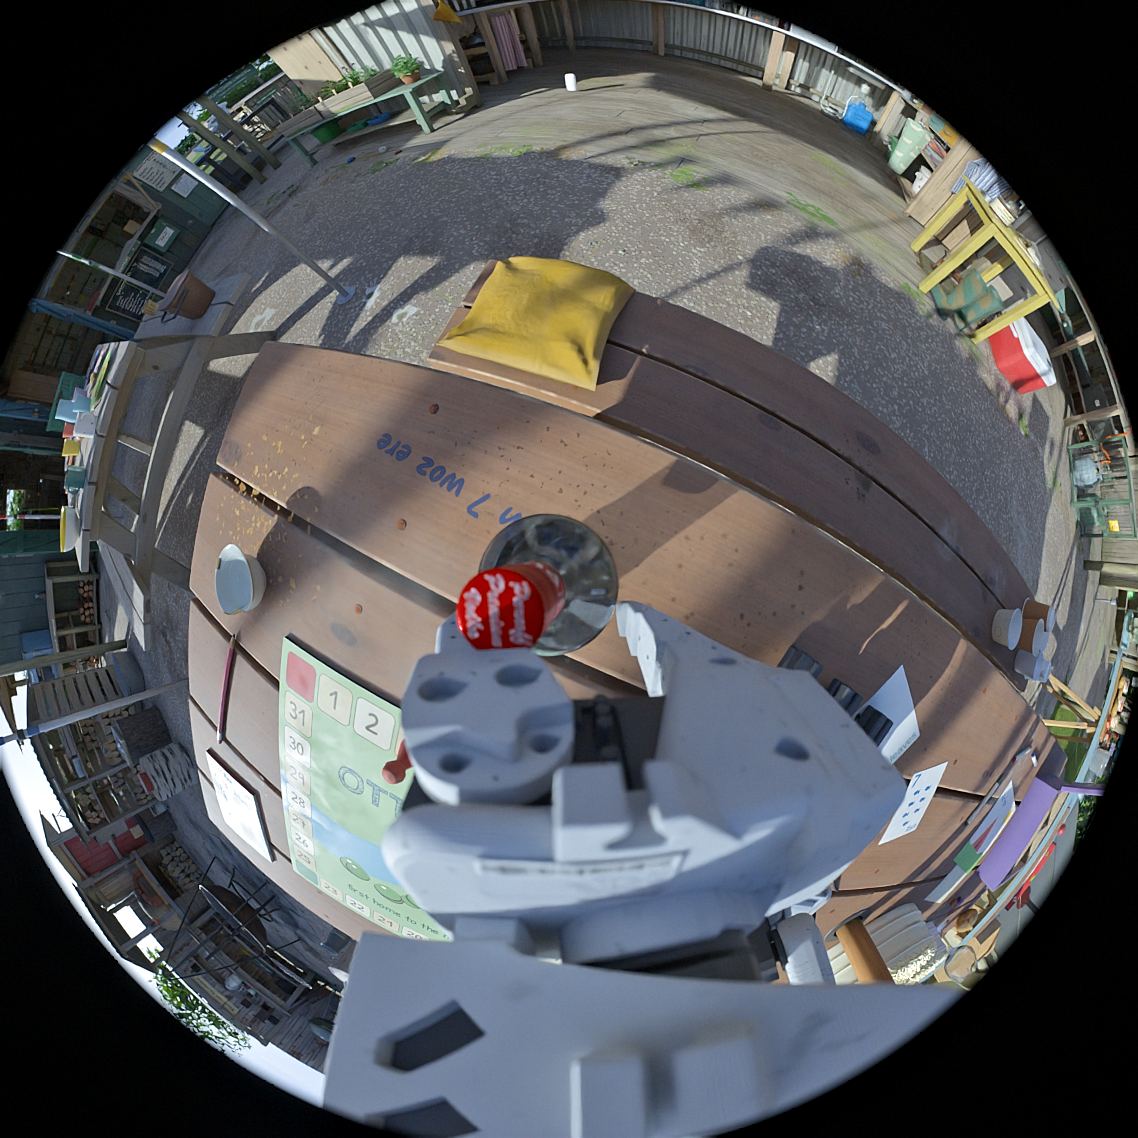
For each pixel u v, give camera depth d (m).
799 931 0.056
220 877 1.532
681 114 0.760
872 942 0.131
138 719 1.142
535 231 0.915
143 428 1.296
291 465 0.234
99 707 0.433
